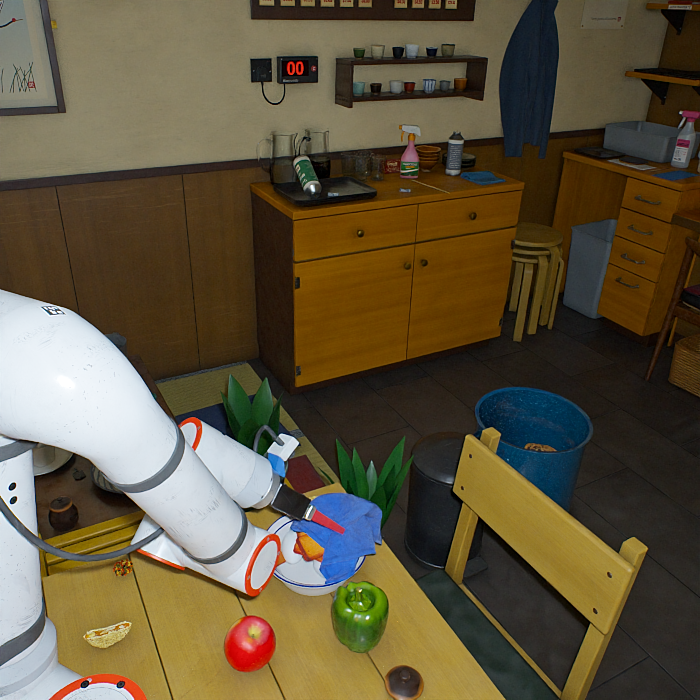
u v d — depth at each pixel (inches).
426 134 121.61
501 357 128.01
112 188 99.42
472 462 52.20
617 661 70.05
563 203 144.14
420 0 108.54
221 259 112.94
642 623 74.40
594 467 98.84
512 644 53.20
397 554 82.53
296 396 113.85
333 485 52.16
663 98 141.98
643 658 70.46
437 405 112.54
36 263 98.89
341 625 37.62
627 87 140.32
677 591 78.55
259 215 108.72
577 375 122.70
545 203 143.63
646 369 125.38
